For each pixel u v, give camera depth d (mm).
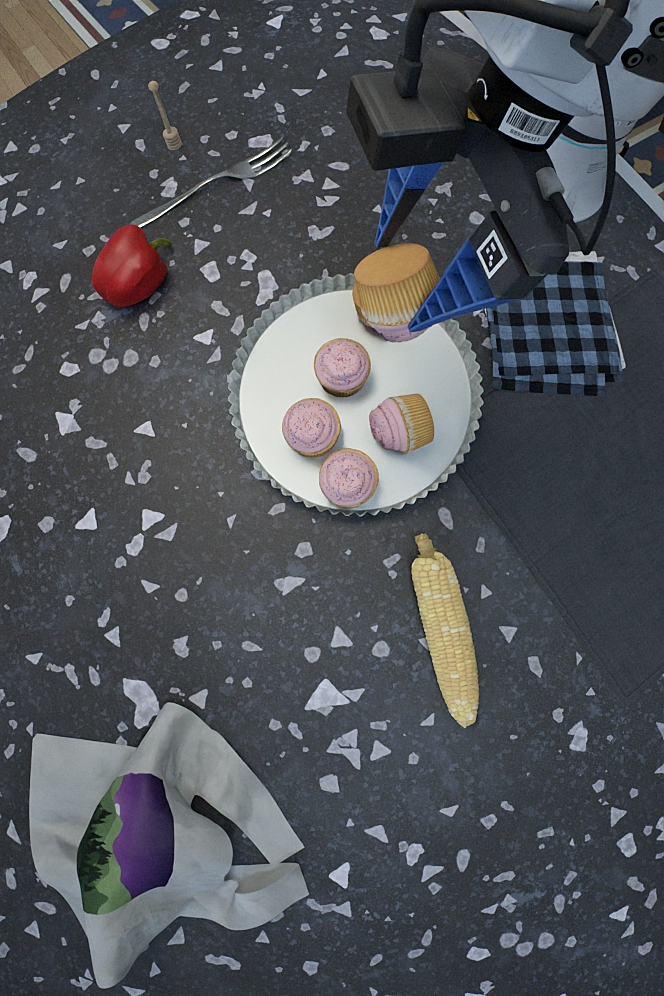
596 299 617
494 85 215
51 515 608
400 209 345
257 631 584
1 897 545
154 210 658
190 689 577
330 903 539
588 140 515
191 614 588
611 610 574
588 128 500
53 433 622
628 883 529
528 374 607
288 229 650
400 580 587
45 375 633
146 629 587
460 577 585
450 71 252
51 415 625
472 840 545
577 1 135
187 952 533
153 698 576
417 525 595
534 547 586
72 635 588
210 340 632
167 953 533
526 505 593
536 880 535
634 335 618
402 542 593
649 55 160
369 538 594
